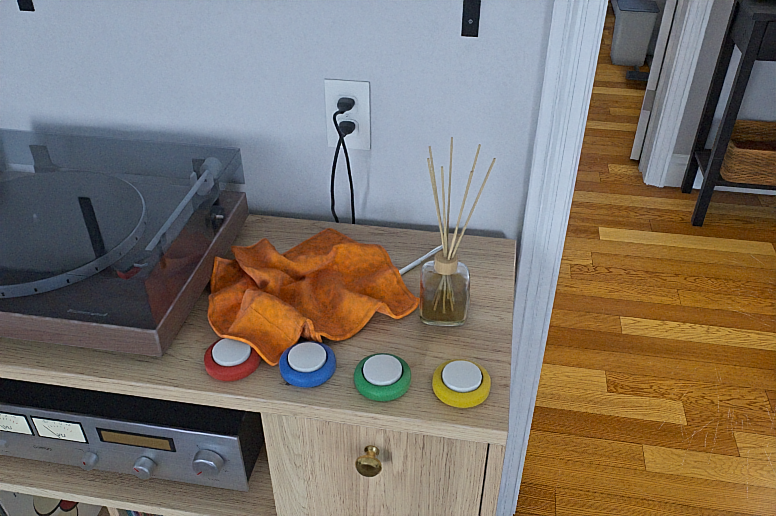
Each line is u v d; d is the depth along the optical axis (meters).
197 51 1.073
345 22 1.008
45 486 1.077
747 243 2.493
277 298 0.935
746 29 2.233
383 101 1.070
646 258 2.420
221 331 0.931
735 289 2.283
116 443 1.039
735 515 1.616
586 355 2.037
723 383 1.949
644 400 1.898
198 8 1.033
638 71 3.687
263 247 1.049
